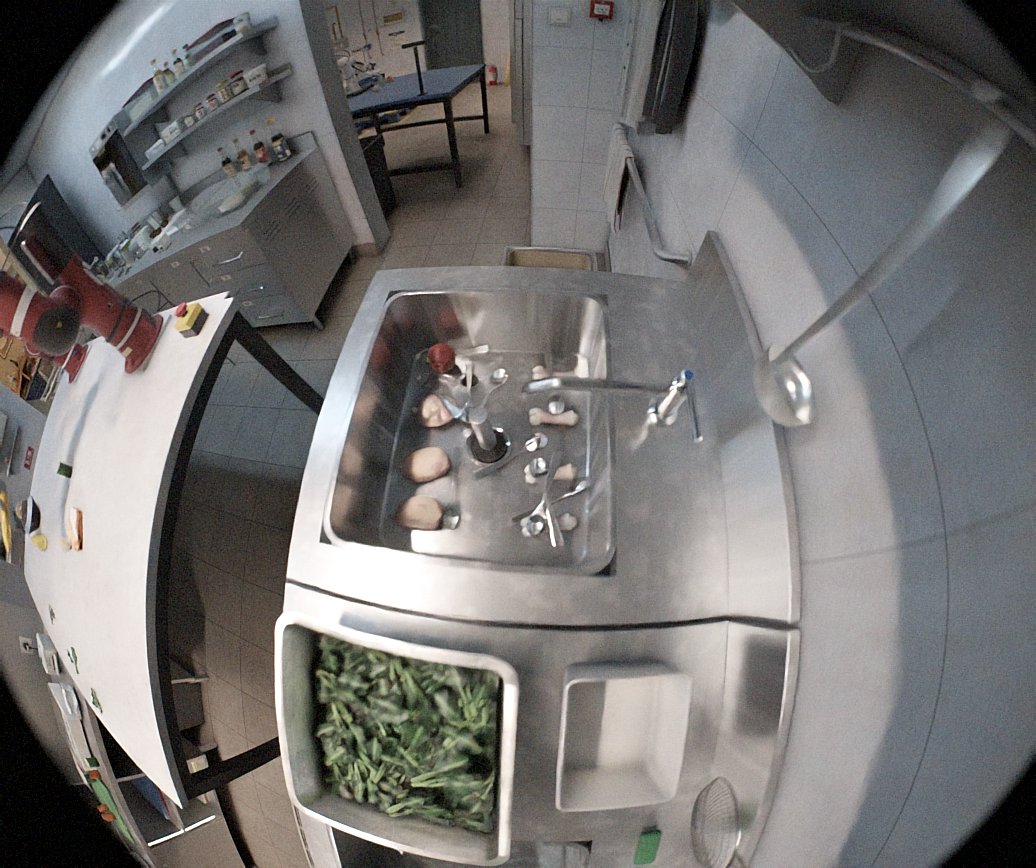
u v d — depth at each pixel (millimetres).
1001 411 86
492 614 427
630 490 502
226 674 891
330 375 1560
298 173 1113
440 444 738
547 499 647
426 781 261
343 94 1039
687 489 503
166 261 906
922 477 165
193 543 1146
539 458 692
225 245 967
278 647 299
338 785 254
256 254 1059
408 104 1580
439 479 706
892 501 196
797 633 278
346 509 528
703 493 500
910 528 169
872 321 225
